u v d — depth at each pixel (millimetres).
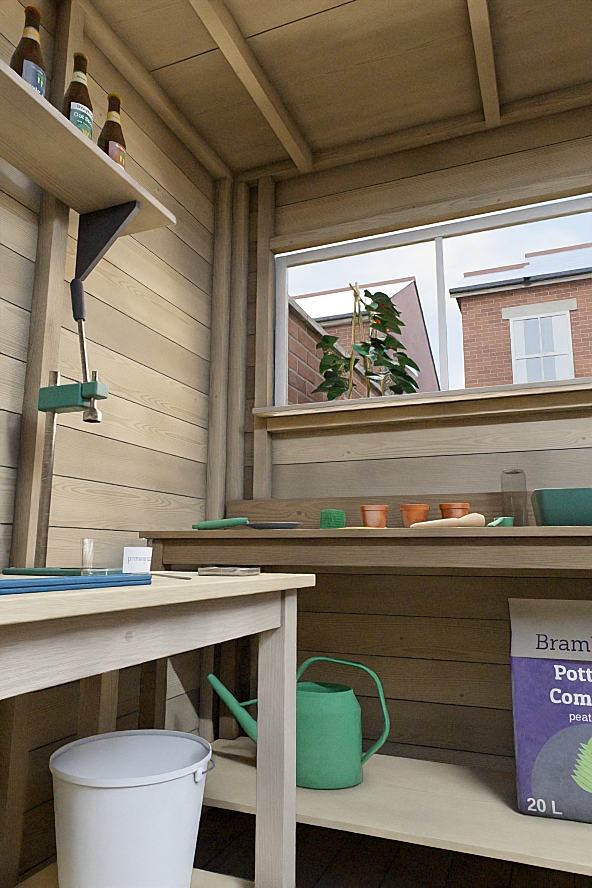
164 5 1609
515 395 1780
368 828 1290
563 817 1322
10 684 606
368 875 1515
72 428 1515
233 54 1678
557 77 1843
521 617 1448
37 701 1355
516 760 1369
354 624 1908
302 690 1668
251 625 1094
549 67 1806
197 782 1081
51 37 1525
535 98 1915
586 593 1678
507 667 1723
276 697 1191
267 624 1155
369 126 2059
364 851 1637
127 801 996
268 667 1207
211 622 968
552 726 1353
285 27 1674
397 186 2099
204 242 2177
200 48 1745
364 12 1626
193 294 2085
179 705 1858
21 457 1343
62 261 1444
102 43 1676
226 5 1608
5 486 1311
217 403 2120
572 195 1860
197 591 861
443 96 1922
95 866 990
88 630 712
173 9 1621
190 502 1986
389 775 1588
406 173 2095
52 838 1370
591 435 1738
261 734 1190
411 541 1359
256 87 1796
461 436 1877
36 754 1343
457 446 1877
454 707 1758
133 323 1763
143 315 1811
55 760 1119
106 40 1666
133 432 1732
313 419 2024
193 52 1759
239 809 1403
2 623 555
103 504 1596
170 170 1998
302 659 1953
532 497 1445
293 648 1237
